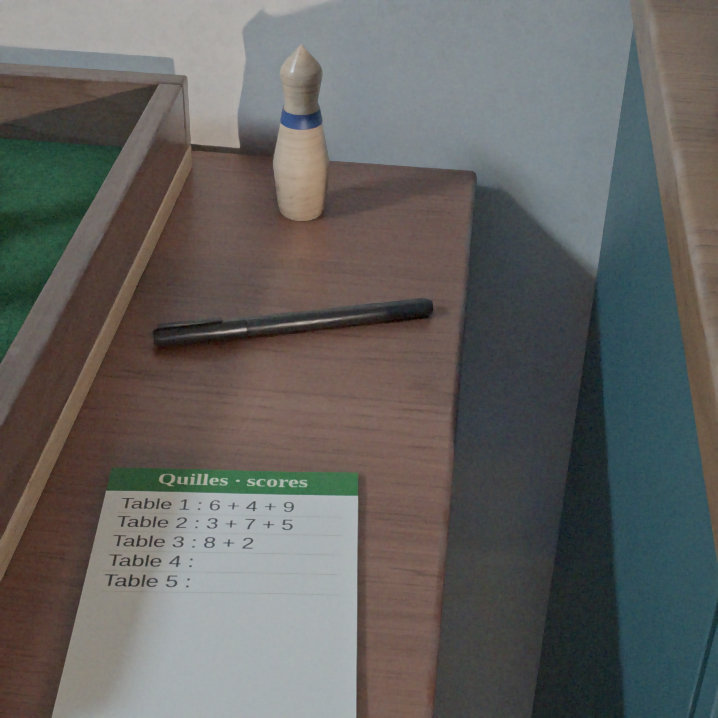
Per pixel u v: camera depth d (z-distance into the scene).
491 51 0.779
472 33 0.774
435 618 0.509
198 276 0.704
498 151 0.815
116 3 0.787
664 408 0.524
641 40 0.635
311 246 0.732
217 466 0.578
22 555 0.531
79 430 0.596
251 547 0.533
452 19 0.771
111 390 0.621
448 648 1.068
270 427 0.601
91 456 0.582
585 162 0.813
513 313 0.881
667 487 0.501
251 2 0.778
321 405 0.615
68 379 0.584
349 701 0.470
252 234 0.741
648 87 0.593
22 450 0.529
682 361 0.491
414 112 0.806
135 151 0.688
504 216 0.840
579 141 0.806
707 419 0.390
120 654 0.486
